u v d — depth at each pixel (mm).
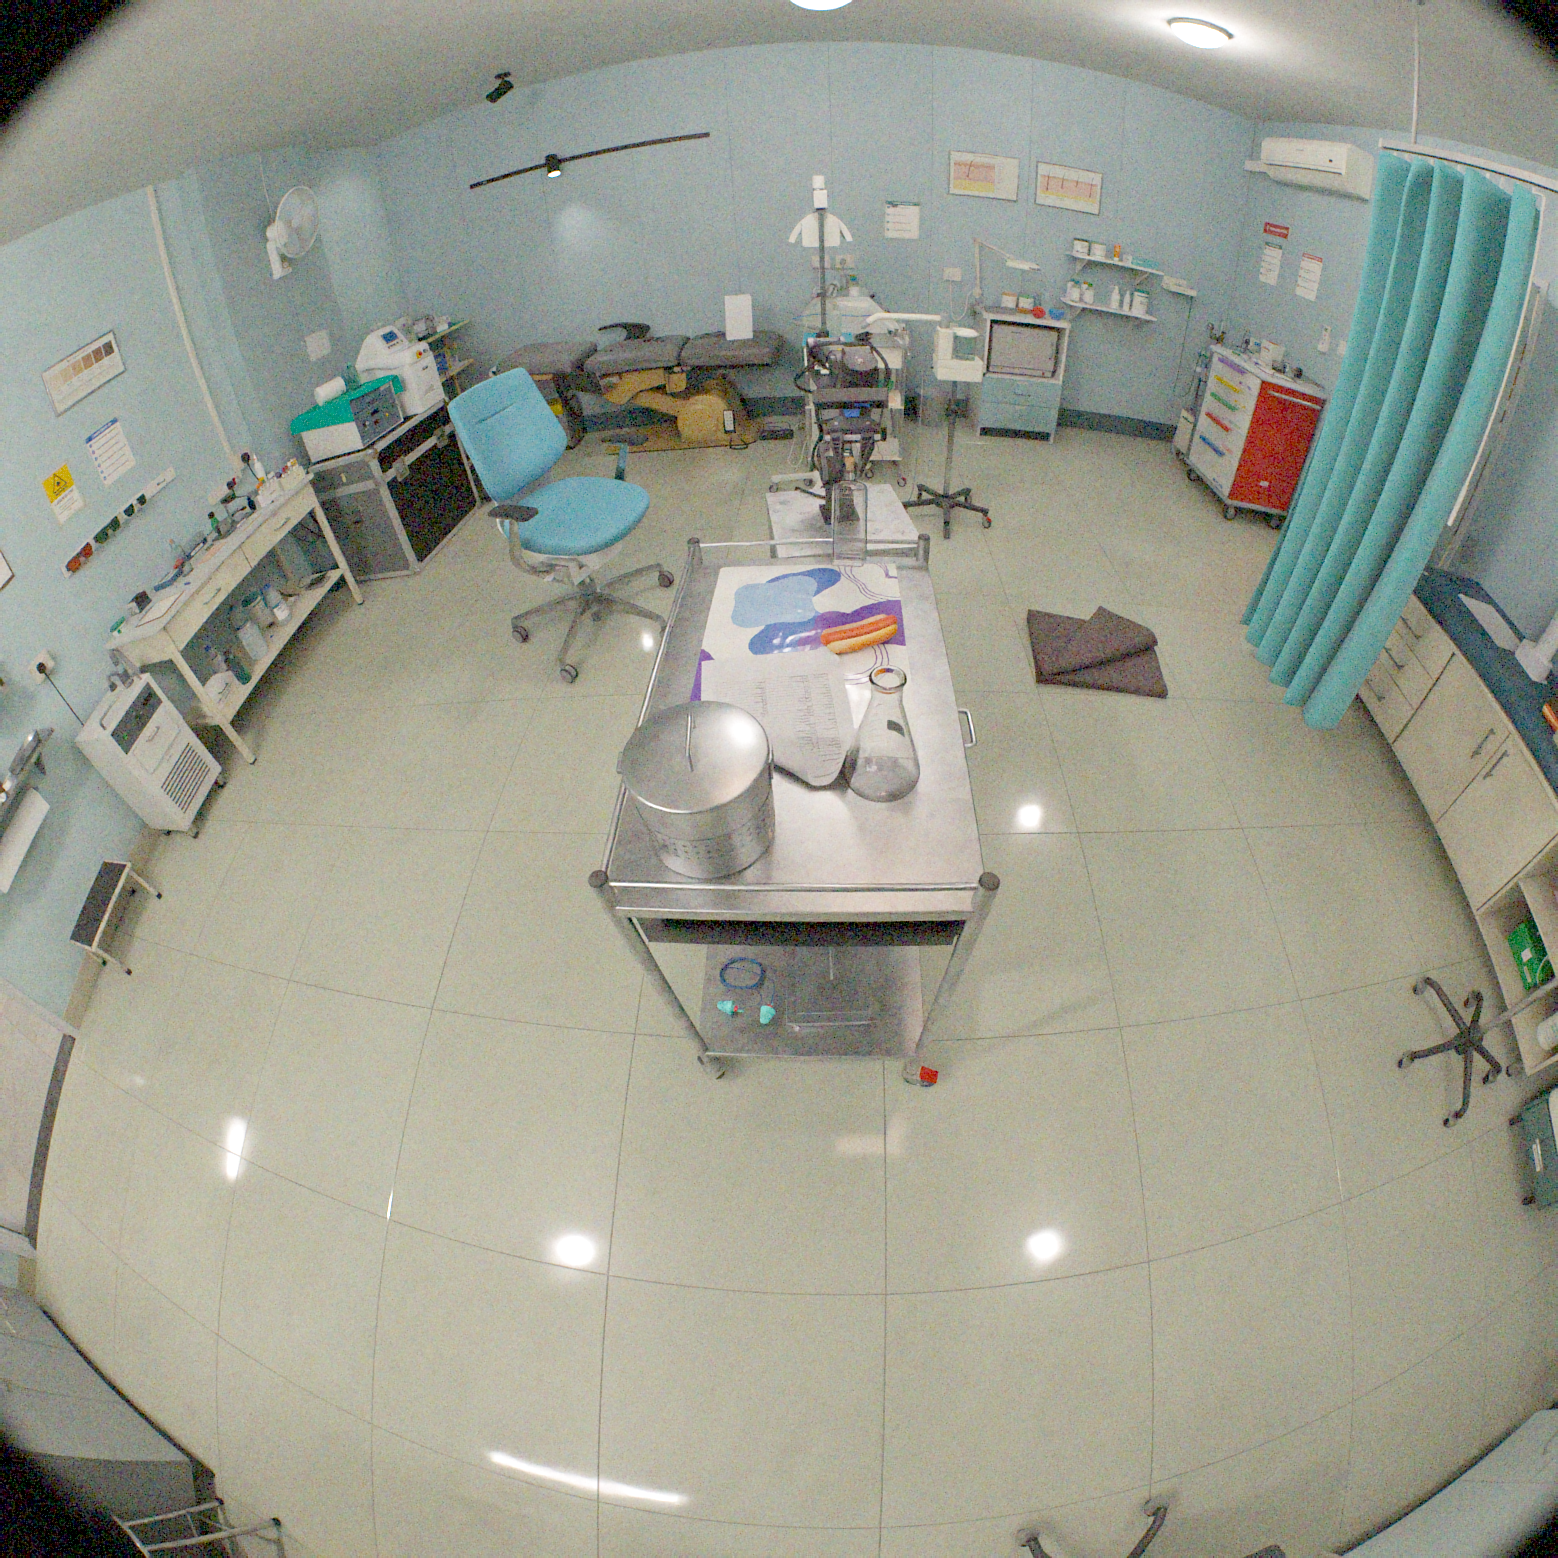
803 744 893
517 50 1416
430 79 1403
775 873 766
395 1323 948
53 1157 904
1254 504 3020
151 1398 500
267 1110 1253
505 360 3127
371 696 2341
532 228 2875
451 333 3384
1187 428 3457
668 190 2779
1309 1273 938
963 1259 1117
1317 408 2407
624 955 1616
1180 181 2412
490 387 1822
